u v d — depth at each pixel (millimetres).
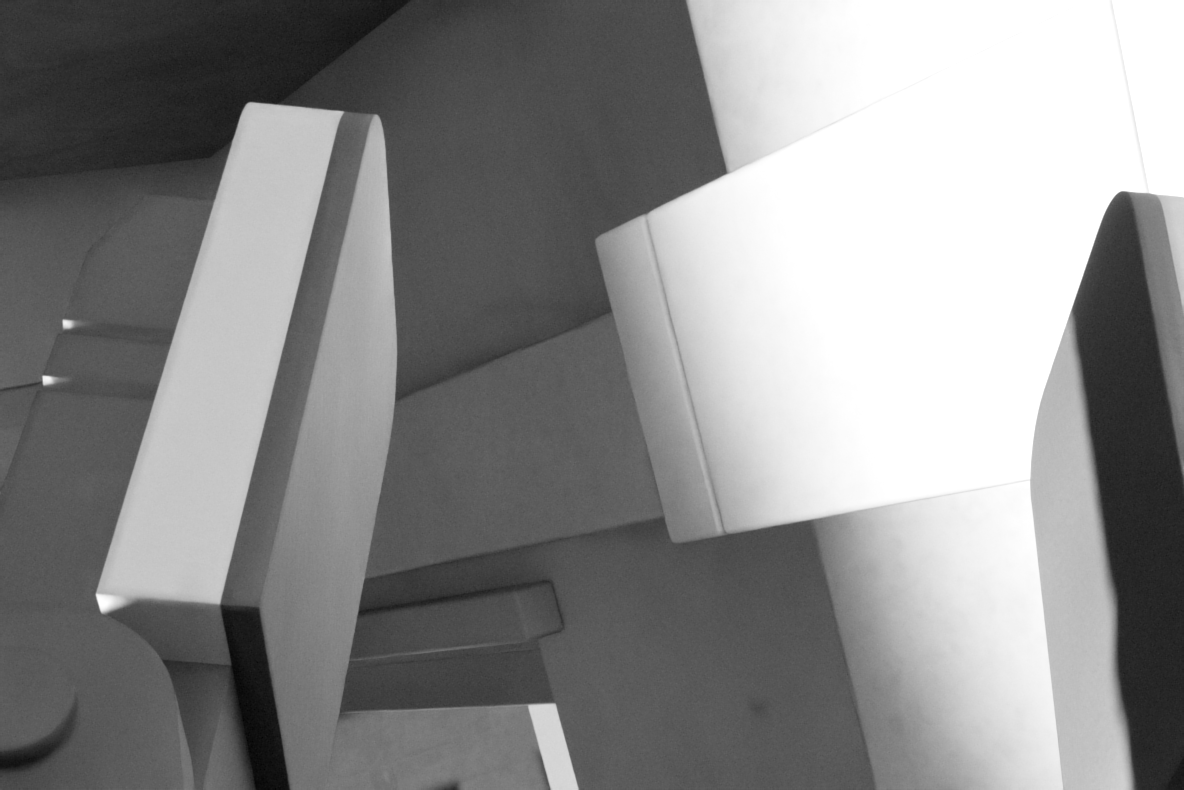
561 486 726
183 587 72
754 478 418
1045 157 318
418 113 774
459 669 1067
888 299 362
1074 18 303
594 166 680
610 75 654
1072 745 97
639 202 664
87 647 68
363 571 101
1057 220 320
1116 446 93
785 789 707
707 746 745
